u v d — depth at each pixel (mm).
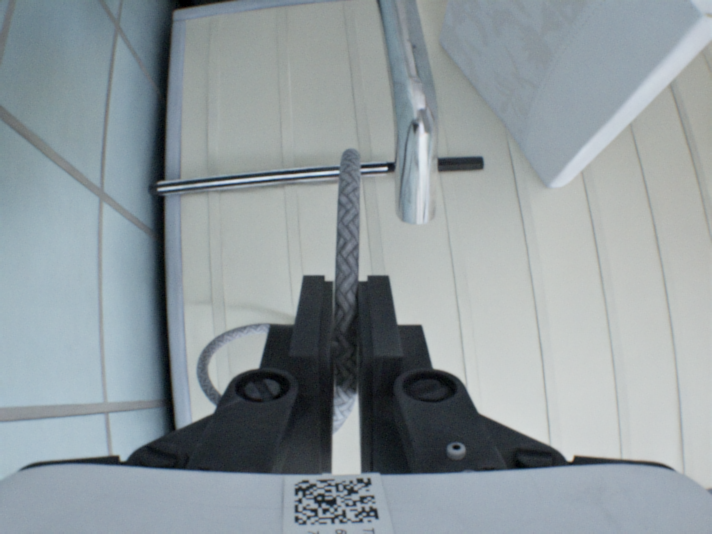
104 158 253
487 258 312
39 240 185
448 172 319
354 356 133
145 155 316
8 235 163
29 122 178
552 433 293
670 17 159
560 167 292
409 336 122
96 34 238
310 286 126
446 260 311
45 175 192
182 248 310
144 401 280
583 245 314
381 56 334
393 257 311
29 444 161
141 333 289
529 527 54
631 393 299
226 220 313
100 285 241
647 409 297
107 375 237
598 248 313
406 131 214
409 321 305
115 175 267
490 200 318
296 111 326
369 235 311
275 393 92
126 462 81
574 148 269
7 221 163
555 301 308
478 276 310
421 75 209
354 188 138
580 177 322
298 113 326
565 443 293
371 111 326
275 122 324
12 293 164
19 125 171
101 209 247
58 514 53
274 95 328
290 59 332
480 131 326
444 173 319
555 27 224
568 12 209
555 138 280
